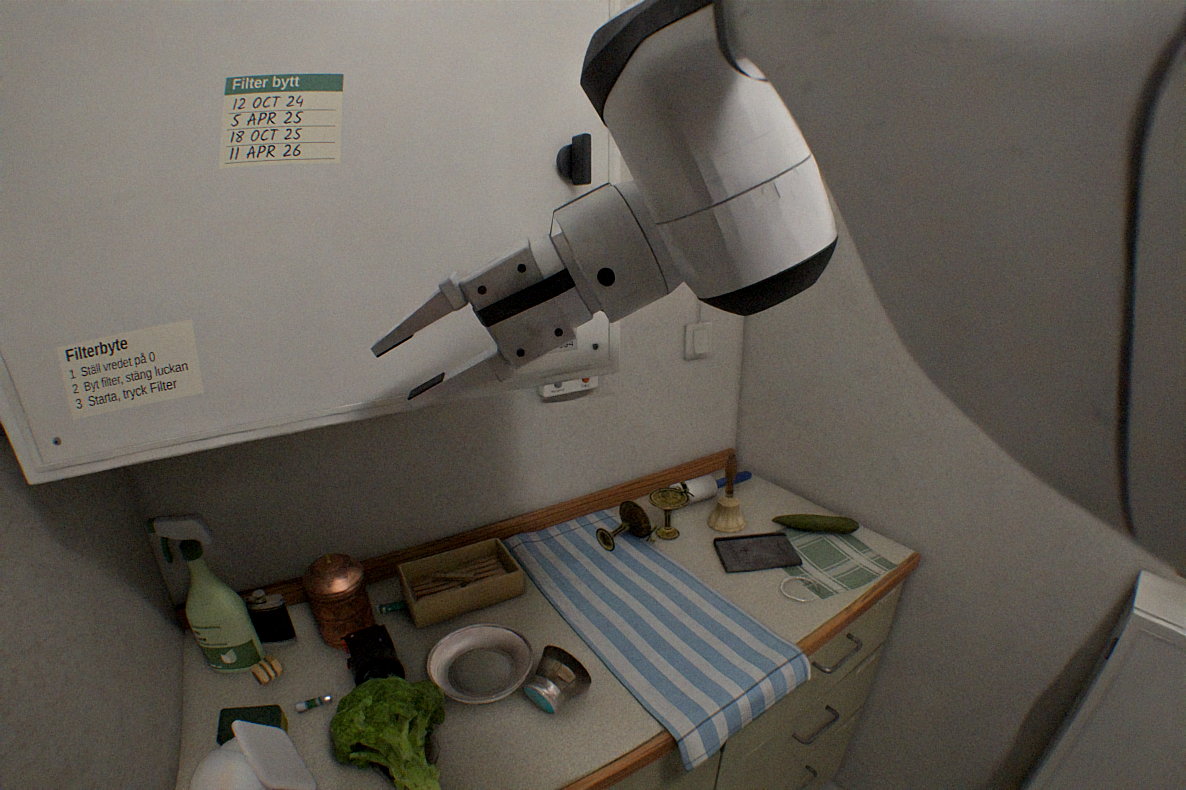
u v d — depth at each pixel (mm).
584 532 1052
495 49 429
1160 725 483
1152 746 491
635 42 208
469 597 808
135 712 393
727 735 626
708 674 693
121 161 274
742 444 1346
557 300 353
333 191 387
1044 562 749
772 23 109
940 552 928
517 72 447
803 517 1043
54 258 259
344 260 406
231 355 369
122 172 277
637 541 1019
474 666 703
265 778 398
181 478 658
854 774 1144
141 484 617
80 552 381
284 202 366
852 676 971
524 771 541
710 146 239
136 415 327
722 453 1323
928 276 84
